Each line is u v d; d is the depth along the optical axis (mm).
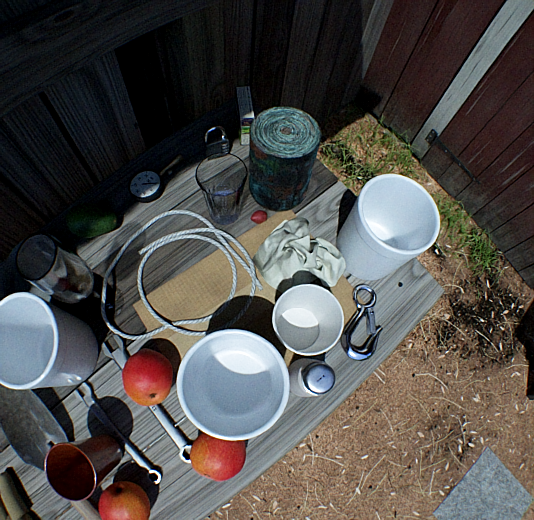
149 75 743
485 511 1173
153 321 496
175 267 529
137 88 751
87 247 525
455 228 1545
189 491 425
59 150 537
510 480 1223
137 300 507
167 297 510
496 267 1503
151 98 813
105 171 678
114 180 568
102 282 510
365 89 1652
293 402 482
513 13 853
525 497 1201
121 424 446
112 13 371
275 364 390
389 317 536
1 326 364
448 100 1290
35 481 398
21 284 488
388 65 1428
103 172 676
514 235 1443
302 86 1282
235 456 395
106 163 662
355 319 515
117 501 352
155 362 421
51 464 335
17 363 385
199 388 453
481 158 1347
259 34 877
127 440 436
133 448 430
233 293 516
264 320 513
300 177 491
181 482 429
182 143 603
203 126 619
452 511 1168
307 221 544
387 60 1411
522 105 1029
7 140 433
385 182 467
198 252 541
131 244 534
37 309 411
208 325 503
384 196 504
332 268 520
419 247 461
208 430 331
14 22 313
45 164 534
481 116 1210
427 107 1427
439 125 1422
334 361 507
